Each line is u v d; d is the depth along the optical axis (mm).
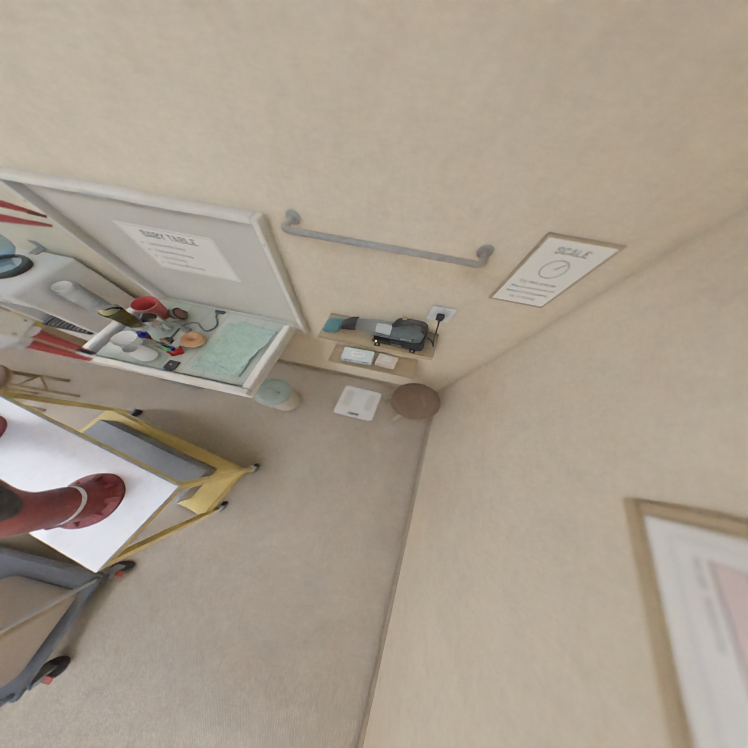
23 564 1049
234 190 533
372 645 1103
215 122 417
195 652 1058
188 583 1170
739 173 340
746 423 293
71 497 646
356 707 1009
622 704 309
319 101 362
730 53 255
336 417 1637
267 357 908
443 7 265
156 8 309
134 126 451
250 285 880
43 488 750
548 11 254
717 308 359
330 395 1716
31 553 1189
